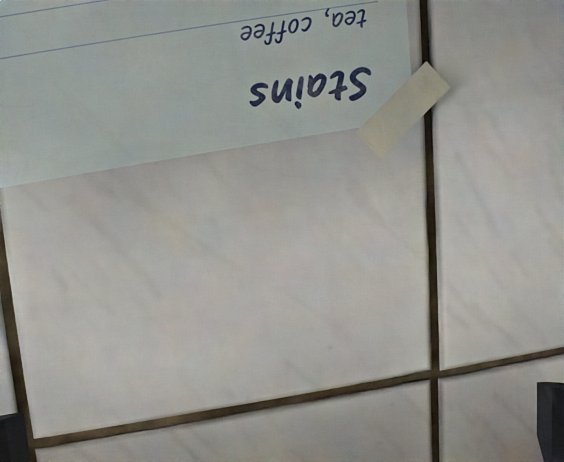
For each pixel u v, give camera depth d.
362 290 0.539
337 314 0.540
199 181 0.509
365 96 0.513
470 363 0.562
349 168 0.522
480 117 0.529
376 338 0.547
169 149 0.501
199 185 0.510
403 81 0.515
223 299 0.526
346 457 0.562
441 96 0.520
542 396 0.240
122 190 0.503
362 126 0.516
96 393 0.526
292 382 0.545
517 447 0.581
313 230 0.526
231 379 0.538
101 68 0.486
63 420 0.526
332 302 0.538
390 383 0.557
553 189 0.546
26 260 0.503
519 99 0.531
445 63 0.519
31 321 0.511
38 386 0.519
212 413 0.542
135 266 0.514
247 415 0.545
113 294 0.515
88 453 0.533
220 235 0.518
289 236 0.525
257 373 0.540
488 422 0.573
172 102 0.496
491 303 0.555
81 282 0.511
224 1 0.489
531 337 0.565
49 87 0.483
